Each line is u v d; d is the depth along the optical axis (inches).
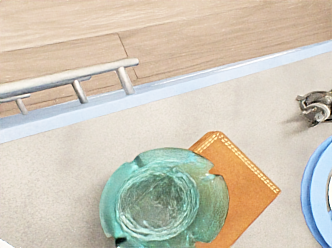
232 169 16.28
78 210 13.88
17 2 51.24
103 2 56.09
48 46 52.49
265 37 68.26
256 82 17.55
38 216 13.32
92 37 55.10
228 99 16.86
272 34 68.95
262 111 17.61
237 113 17.02
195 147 15.61
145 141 15.10
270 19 68.90
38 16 52.21
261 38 67.88
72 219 13.78
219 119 16.61
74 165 13.90
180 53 60.96
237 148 16.44
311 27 72.87
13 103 50.25
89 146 14.16
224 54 64.47
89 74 17.67
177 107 15.78
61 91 52.85
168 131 15.55
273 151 17.75
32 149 13.33
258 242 17.10
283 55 19.43
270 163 17.64
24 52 51.18
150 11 59.15
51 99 52.24
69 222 13.73
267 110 17.73
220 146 16.09
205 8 63.33
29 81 16.53
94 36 55.27
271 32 68.87
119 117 14.70
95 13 55.50
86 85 54.34
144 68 58.21
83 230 13.93
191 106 16.06
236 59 65.45
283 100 18.16
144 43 58.44
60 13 53.44
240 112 17.09
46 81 16.81
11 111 50.09
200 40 62.64
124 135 14.75
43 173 13.44
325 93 17.78
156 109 15.37
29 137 13.31
